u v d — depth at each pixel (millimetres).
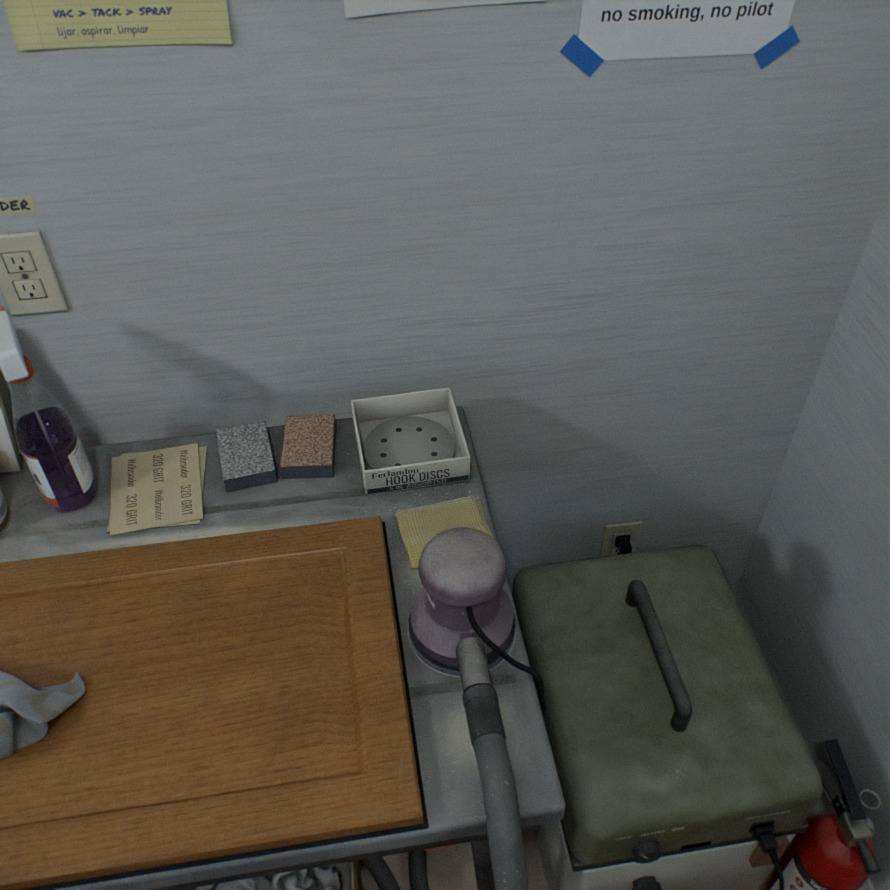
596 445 1476
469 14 963
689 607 1436
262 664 962
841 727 1489
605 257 1214
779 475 1605
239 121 1004
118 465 1199
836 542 1439
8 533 1118
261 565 1061
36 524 1129
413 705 949
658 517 1639
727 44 1031
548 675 1354
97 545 1105
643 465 1530
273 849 840
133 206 1054
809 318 1354
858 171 1183
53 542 1108
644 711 1305
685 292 1279
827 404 1419
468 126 1051
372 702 928
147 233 1081
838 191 1200
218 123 1001
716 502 1636
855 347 1324
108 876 823
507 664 985
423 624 970
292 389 1288
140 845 824
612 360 1349
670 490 1590
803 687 1606
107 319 1156
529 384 1356
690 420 1470
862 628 1392
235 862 837
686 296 1285
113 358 1200
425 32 968
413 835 858
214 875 845
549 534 1622
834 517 1436
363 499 1159
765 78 1069
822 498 1467
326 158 1051
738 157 1139
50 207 1038
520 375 1340
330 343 1241
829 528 1455
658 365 1371
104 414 1264
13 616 1011
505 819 822
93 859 816
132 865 818
